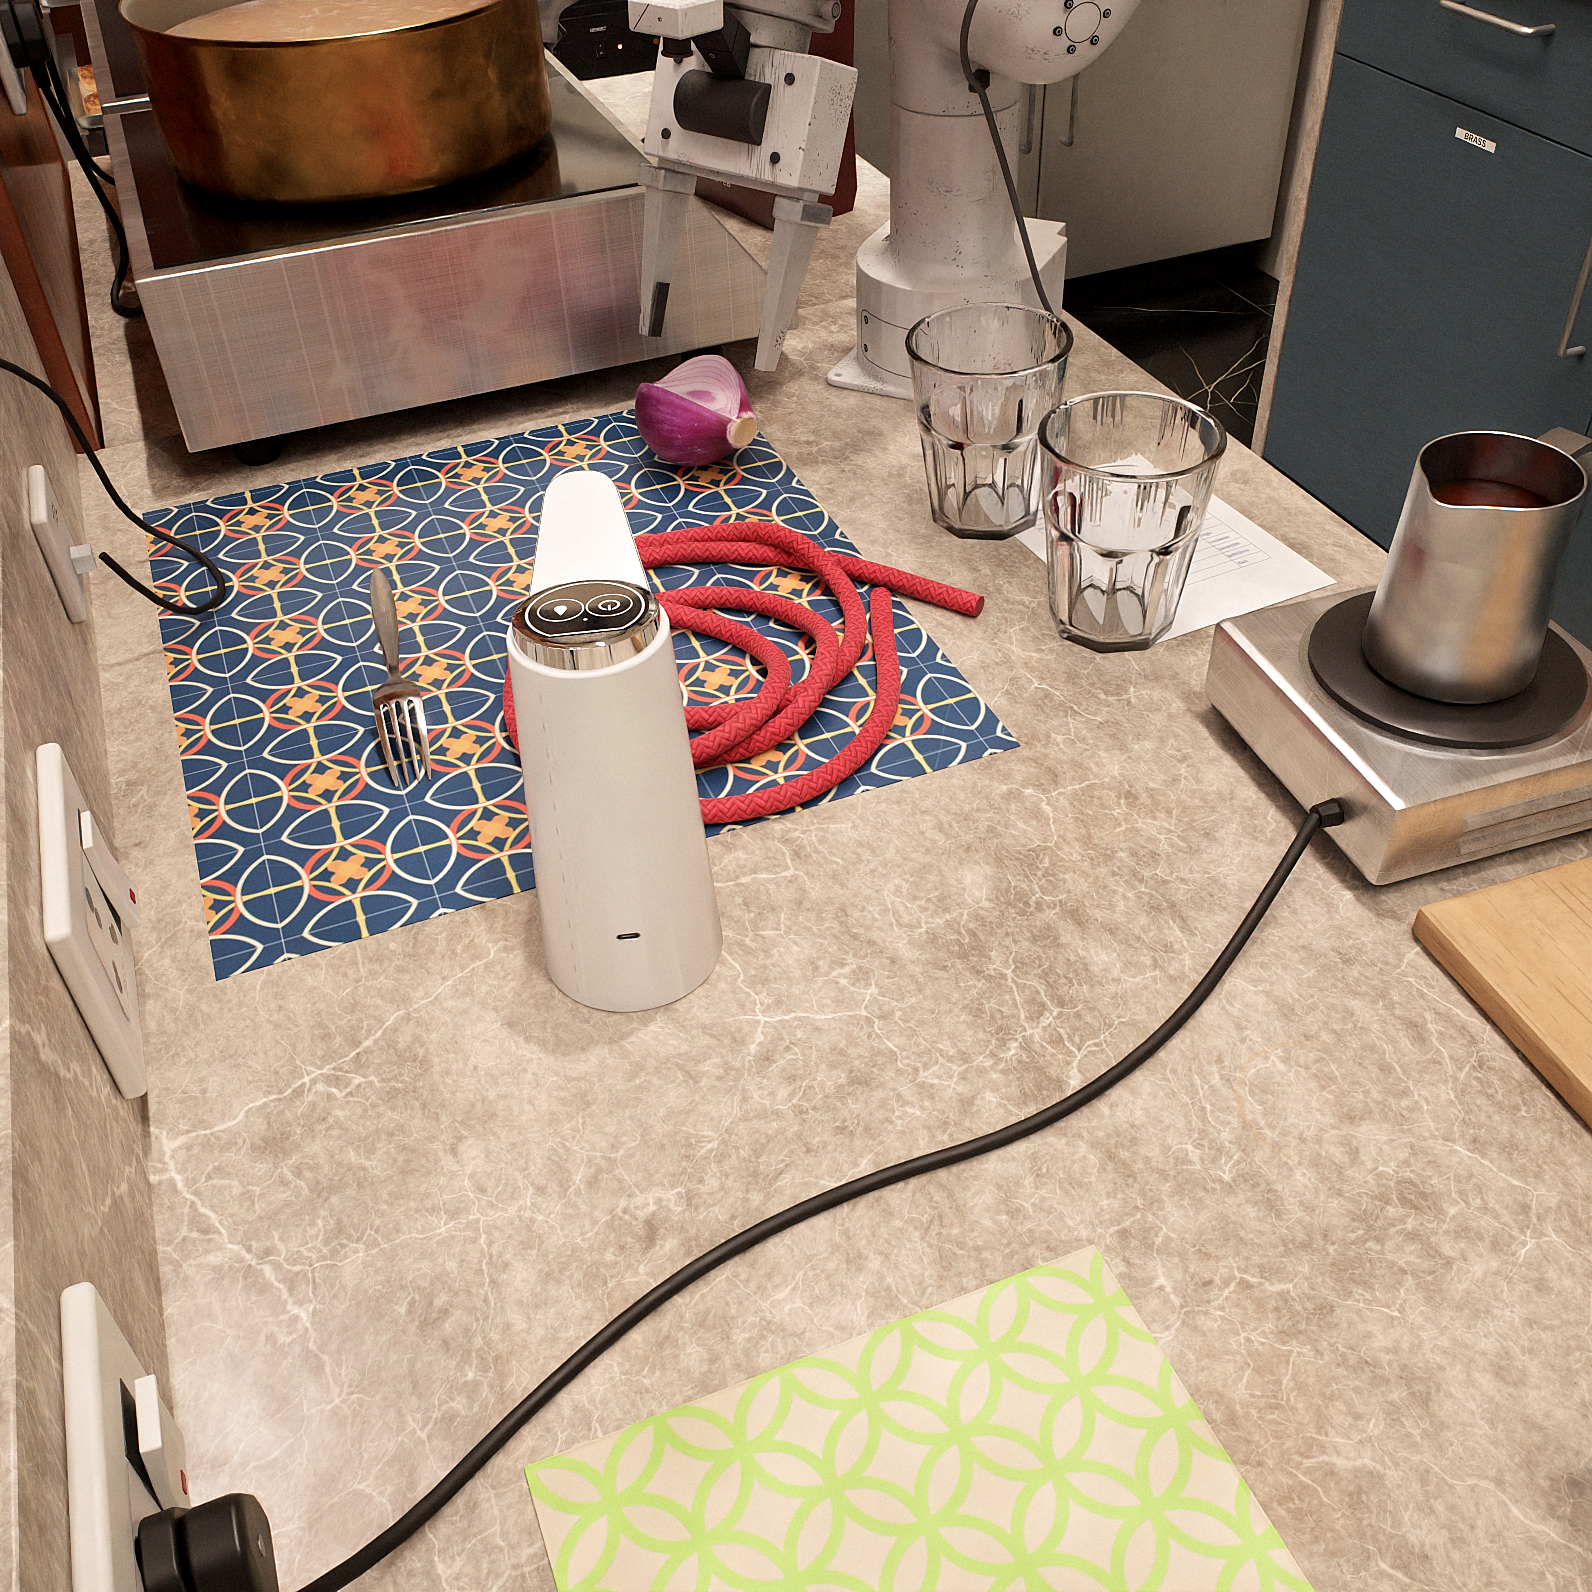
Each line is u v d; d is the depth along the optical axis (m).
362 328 0.938
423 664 0.813
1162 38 3.027
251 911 0.677
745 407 0.920
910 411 1.010
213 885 0.690
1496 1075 0.587
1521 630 0.637
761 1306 0.524
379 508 0.937
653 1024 0.621
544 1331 0.520
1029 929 0.653
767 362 0.901
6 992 0.453
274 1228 0.554
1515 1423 0.484
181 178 0.996
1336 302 2.411
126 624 0.853
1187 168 3.223
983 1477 0.476
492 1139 0.581
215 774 0.750
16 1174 0.405
